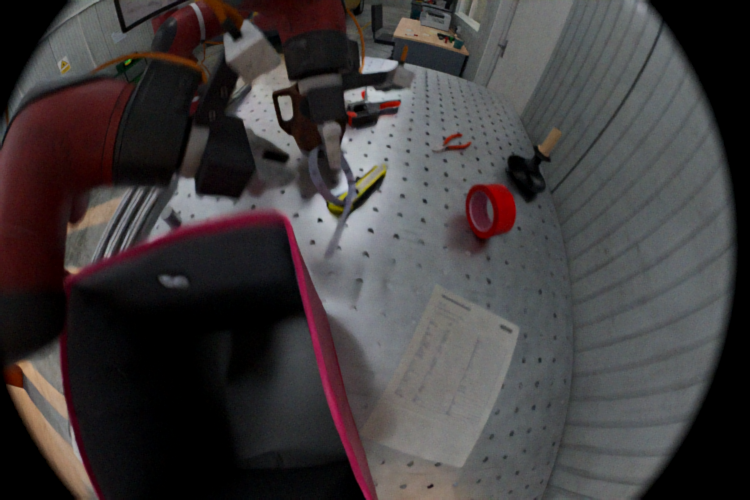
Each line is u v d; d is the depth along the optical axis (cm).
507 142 65.5
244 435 27.1
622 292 27.3
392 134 60.5
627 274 26.7
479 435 29.4
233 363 32.6
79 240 124.9
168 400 21.3
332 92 23.0
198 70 12.2
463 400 32.7
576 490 12.9
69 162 5.6
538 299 41.6
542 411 30.2
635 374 16.8
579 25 27.0
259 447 26.5
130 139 9.1
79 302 11.6
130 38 150.8
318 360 10.8
